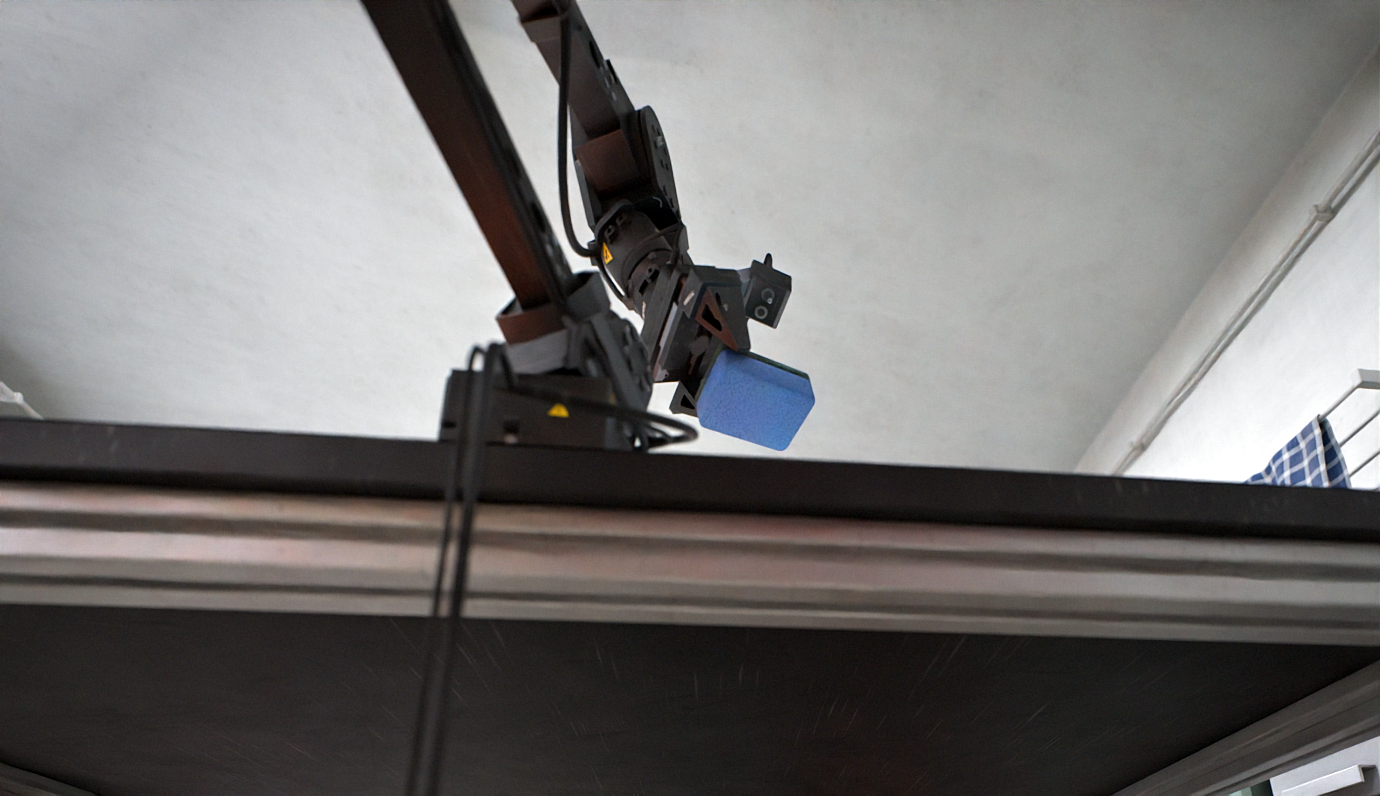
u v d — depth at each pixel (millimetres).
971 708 662
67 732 687
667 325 594
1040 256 1885
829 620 416
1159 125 1604
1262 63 1500
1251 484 418
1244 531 413
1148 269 1922
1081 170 1689
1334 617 422
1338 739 627
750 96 1541
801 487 387
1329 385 1576
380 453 370
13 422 357
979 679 601
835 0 1394
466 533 284
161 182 1686
